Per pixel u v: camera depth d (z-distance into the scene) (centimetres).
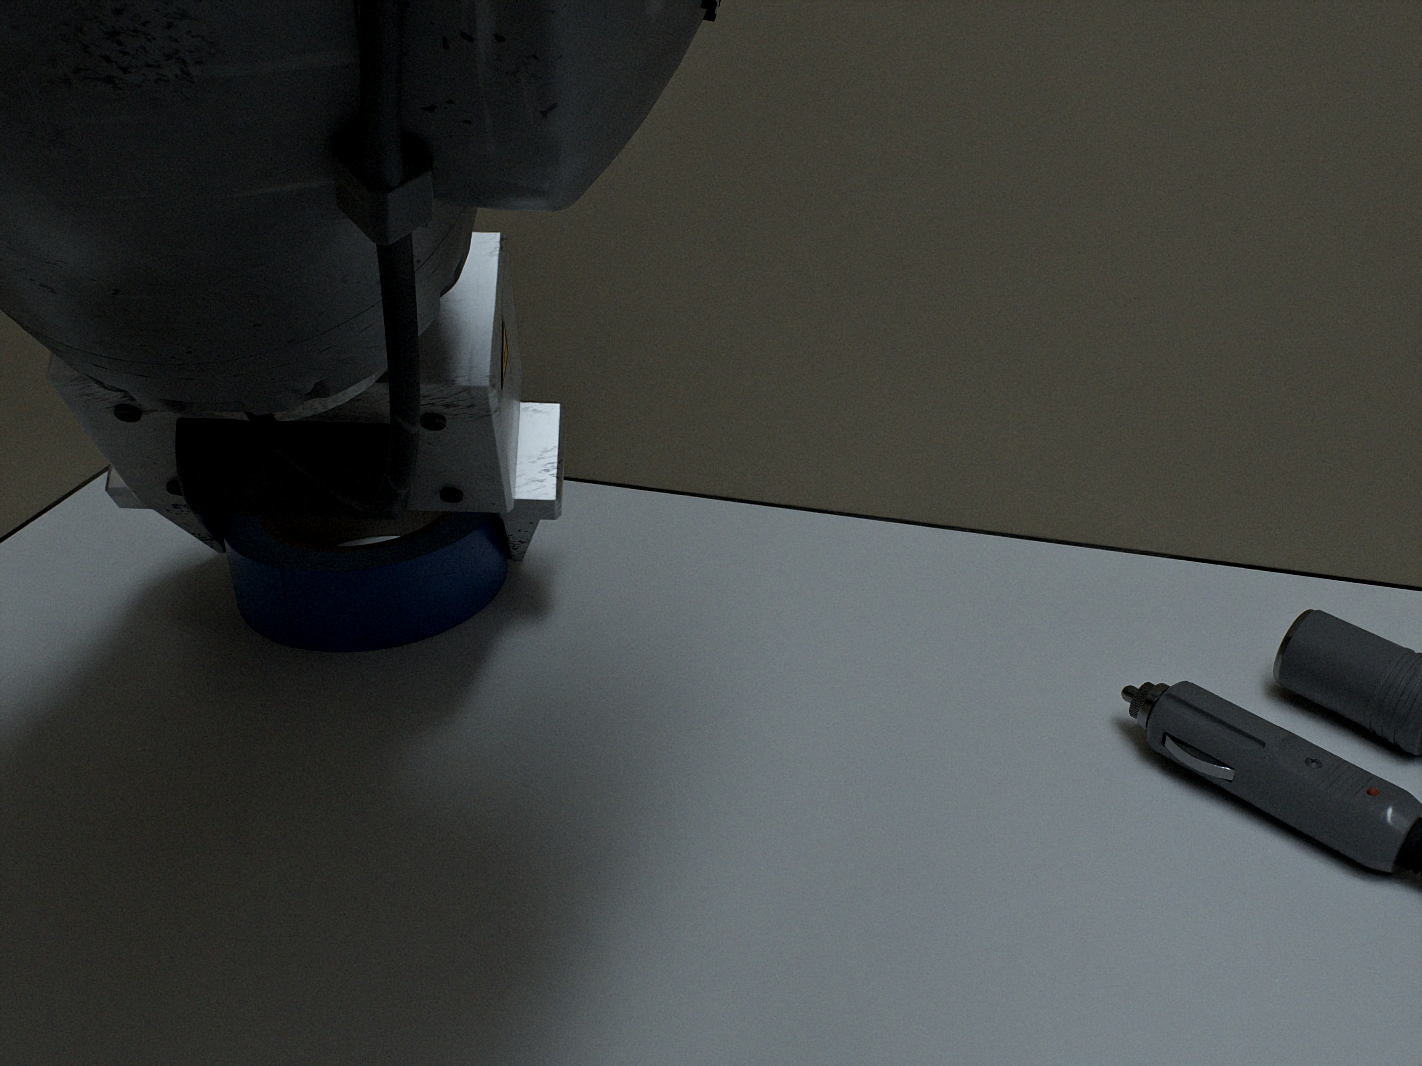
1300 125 36.7
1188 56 36.8
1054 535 44.8
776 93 40.6
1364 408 39.8
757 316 44.2
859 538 45.3
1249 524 42.6
